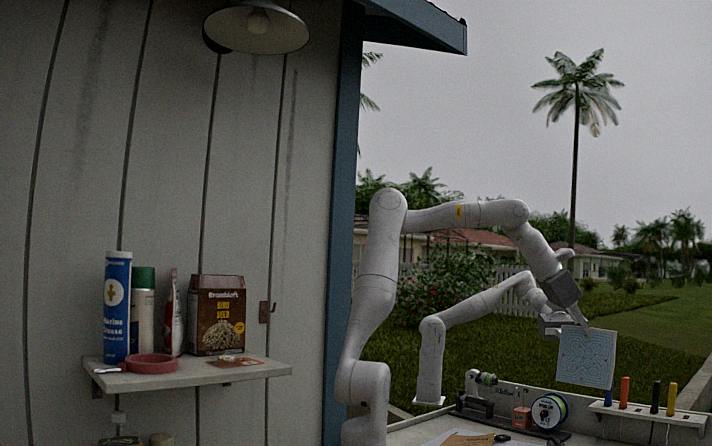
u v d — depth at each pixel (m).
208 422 1.108
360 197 44.616
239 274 1.188
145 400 0.997
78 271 0.905
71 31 0.878
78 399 0.887
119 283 0.867
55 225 0.872
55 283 0.869
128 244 0.987
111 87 0.953
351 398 0.888
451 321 1.856
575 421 1.431
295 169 1.317
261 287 1.234
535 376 5.497
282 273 1.282
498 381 1.656
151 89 1.022
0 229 0.788
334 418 1.376
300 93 1.331
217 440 1.121
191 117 1.097
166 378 0.806
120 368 0.806
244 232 1.201
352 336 0.948
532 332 7.811
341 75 1.420
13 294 0.804
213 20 0.976
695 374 6.309
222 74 1.155
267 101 1.252
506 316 9.679
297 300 1.315
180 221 1.078
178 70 1.069
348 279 1.428
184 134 1.085
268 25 1.007
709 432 1.121
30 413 0.809
